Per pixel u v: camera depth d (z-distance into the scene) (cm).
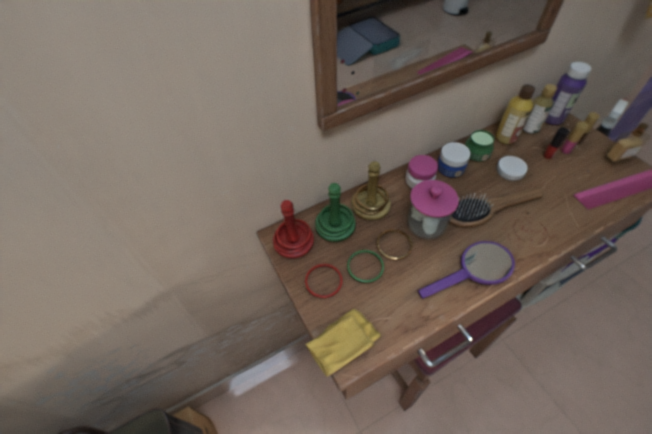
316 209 77.5
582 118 115.4
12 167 43.9
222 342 104.0
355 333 60.9
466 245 70.7
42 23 35.9
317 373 133.9
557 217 73.4
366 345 59.3
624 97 119.8
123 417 107.7
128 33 40.0
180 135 51.8
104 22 38.3
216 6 42.4
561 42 80.8
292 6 46.6
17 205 47.5
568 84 80.9
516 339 137.5
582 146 84.5
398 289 66.1
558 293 147.2
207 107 50.8
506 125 82.6
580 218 73.0
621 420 120.6
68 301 63.9
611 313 141.4
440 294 65.1
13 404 77.3
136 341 82.9
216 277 80.3
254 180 65.1
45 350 70.1
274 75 52.3
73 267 59.1
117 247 60.6
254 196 68.0
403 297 65.1
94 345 76.4
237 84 50.5
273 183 68.0
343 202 78.3
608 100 115.3
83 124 44.4
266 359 128.0
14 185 45.5
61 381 79.8
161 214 60.3
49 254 55.1
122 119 46.3
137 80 43.9
